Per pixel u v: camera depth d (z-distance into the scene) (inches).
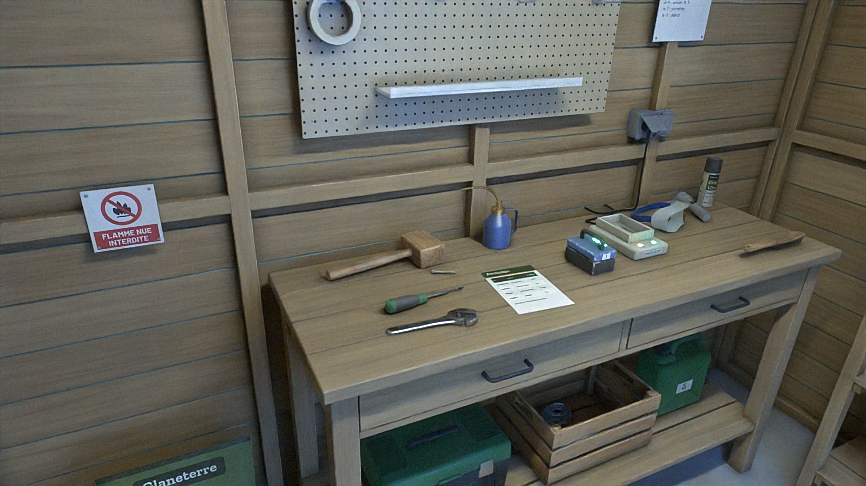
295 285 54.60
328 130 52.95
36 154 45.63
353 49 51.03
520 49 58.41
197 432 62.18
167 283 54.31
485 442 62.24
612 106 69.64
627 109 70.88
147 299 54.08
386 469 58.39
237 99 50.58
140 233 50.00
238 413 63.51
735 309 59.65
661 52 68.95
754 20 74.38
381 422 45.93
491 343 46.63
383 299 52.61
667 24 66.44
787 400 91.19
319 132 52.65
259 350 60.00
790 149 83.47
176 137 49.63
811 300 85.38
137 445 59.64
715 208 76.25
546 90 61.77
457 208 65.55
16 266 48.15
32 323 50.47
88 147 47.02
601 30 61.83
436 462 59.50
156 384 57.88
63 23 43.10
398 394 45.54
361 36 50.89
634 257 60.96
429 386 46.69
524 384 51.93
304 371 60.34
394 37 52.22
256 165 53.60
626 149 71.69
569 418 74.23
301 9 47.85
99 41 44.52
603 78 64.50
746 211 89.95
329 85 51.36
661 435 73.70
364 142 57.41
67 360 53.06
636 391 71.74
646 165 74.30
